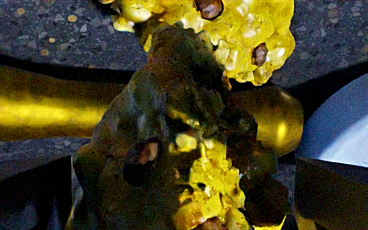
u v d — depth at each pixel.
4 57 0.377
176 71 0.180
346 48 0.383
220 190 0.172
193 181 0.171
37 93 0.362
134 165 0.176
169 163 0.173
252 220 0.192
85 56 0.379
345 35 0.379
